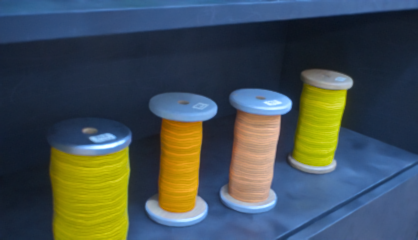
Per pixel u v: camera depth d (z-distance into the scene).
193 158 0.659
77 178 0.514
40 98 0.747
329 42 1.056
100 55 0.795
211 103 0.654
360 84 1.034
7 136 0.730
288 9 0.528
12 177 0.740
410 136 0.993
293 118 1.097
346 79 0.833
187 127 0.635
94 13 0.368
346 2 0.602
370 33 0.994
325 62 1.073
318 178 0.850
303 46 1.098
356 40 1.017
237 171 0.717
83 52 0.772
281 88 1.161
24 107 0.734
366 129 1.050
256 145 0.694
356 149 0.981
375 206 0.825
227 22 0.469
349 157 0.943
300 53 1.107
